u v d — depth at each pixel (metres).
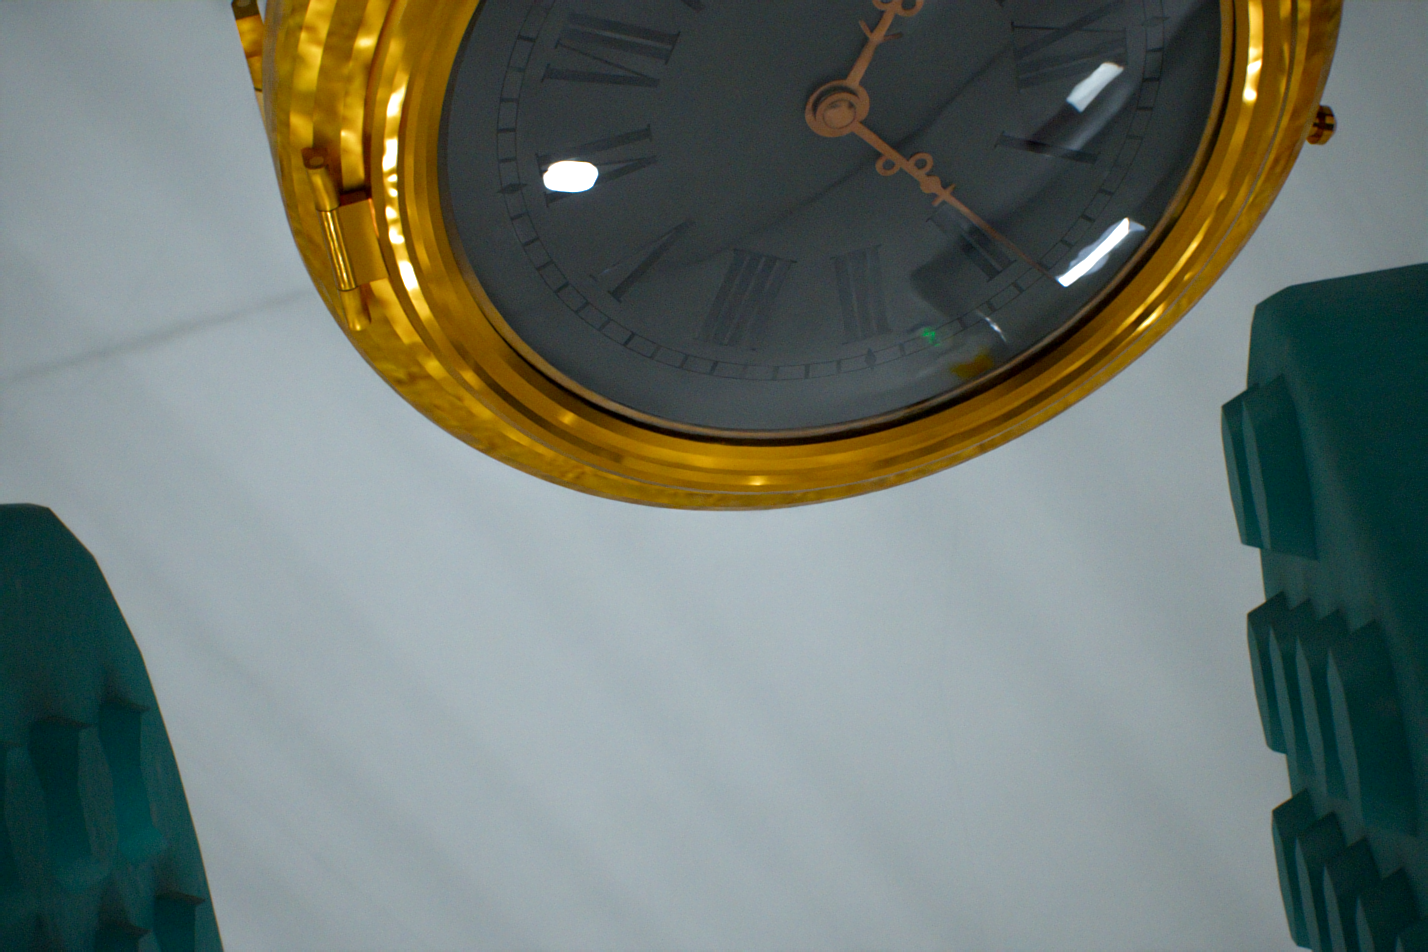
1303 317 0.059
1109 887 0.138
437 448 0.123
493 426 0.108
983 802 0.135
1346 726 0.051
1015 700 0.132
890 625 0.129
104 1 0.111
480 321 0.104
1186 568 0.128
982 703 0.132
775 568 0.127
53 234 0.116
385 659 0.129
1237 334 0.121
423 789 0.133
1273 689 0.065
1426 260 0.119
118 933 0.063
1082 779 0.134
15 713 0.060
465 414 0.108
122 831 0.065
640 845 0.136
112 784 0.063
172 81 0.112
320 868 0.135
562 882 0.137
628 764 0.133
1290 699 0.060
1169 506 0.126
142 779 0.065
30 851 0.057
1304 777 0.068
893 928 0.139
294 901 0.137
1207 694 0.132
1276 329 0.060
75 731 0.061
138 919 0.066
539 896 0.137
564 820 0.134
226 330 0.119
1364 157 0.117
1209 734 0.133
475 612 0.128
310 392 0.121
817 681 0.131
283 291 0.118
